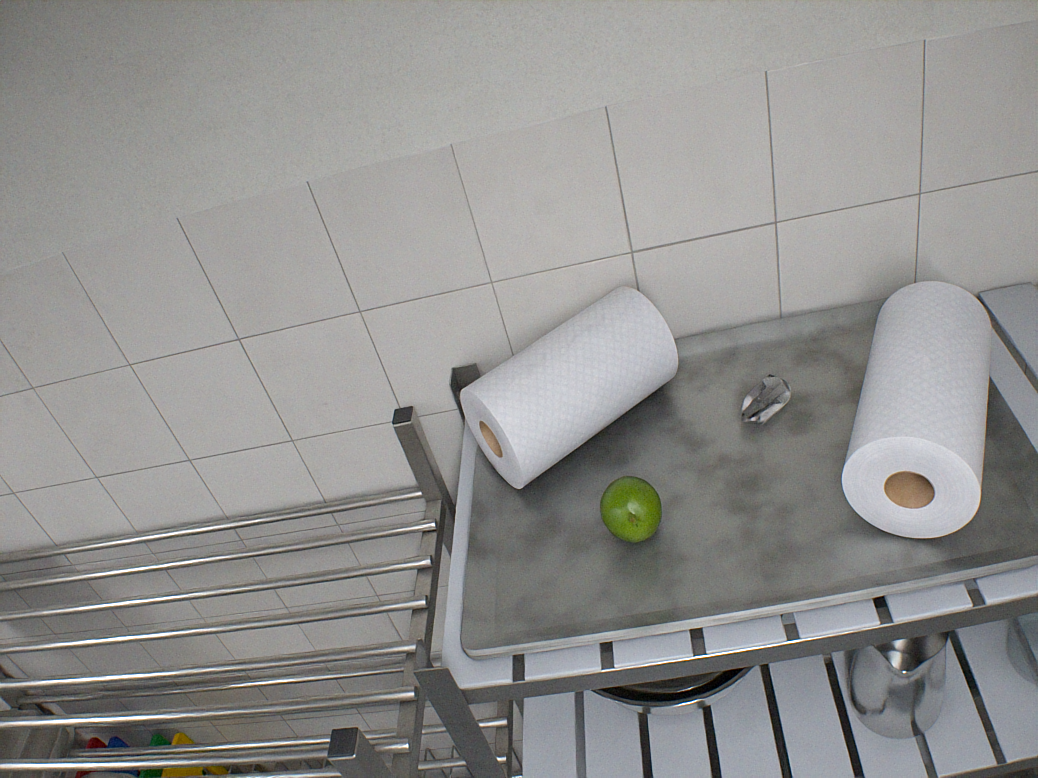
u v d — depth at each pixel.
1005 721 0.888
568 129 0.871
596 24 0.802
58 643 1.108
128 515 1.265
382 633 1.440
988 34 0.790
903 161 0.882
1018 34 0.787
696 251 0.961
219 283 0.996
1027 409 0.808
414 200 0.926
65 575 1.218
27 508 1.264
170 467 1.196
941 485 0.667
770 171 0.896
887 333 0.783
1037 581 0.662
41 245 0.963
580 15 0.797
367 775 0.744
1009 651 0.952
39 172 0.903
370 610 1.024
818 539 0.751
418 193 0.920
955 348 0.725
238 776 1.347
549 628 0.754
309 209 0.934
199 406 1.120
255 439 1.157
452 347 1.052
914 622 0.679
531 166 0.898
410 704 0.918
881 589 0.674
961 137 0.861
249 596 1.385
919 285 0.803
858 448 0.689
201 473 1.202
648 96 0.847
